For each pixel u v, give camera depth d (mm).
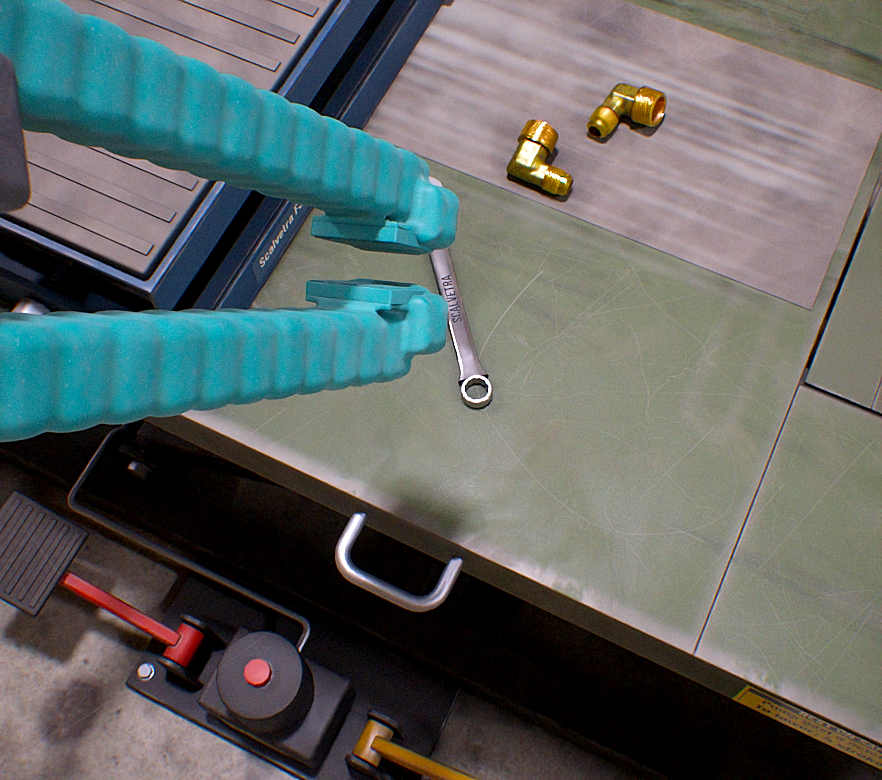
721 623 685
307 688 1082
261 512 1296
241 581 1243
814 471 727
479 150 837
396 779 1153
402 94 861
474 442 738
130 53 291
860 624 684
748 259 794
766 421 742
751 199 816
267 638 1069
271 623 1223
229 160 338
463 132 845
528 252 800
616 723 1131
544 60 873
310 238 807
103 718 1200
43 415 277
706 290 785
